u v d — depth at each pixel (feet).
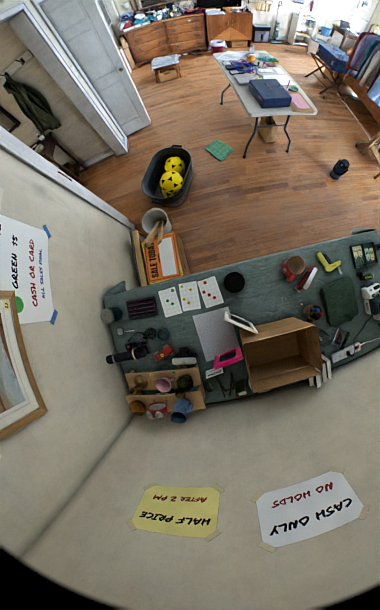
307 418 2.219
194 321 3.429
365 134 6.100
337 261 3.330
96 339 3.024
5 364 1.109
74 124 4.123
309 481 1.128
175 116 6.412
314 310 3.042
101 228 4.066
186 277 3.488
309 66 6.541
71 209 2.991
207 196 6.090
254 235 5.948
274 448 1.828
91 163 6.281
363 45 2.388
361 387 2.368
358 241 3.413
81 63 2.482
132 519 0.800
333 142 6.102
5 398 0.925
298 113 3.762
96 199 3.904
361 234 3.420
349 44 5.858
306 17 4.168
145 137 6.382
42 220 2.205
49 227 2.364
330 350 3.293
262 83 3.425
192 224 6.042
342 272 3.387
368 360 3.030
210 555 0.431
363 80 3.580
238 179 6.096
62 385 1.878
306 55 6.658
